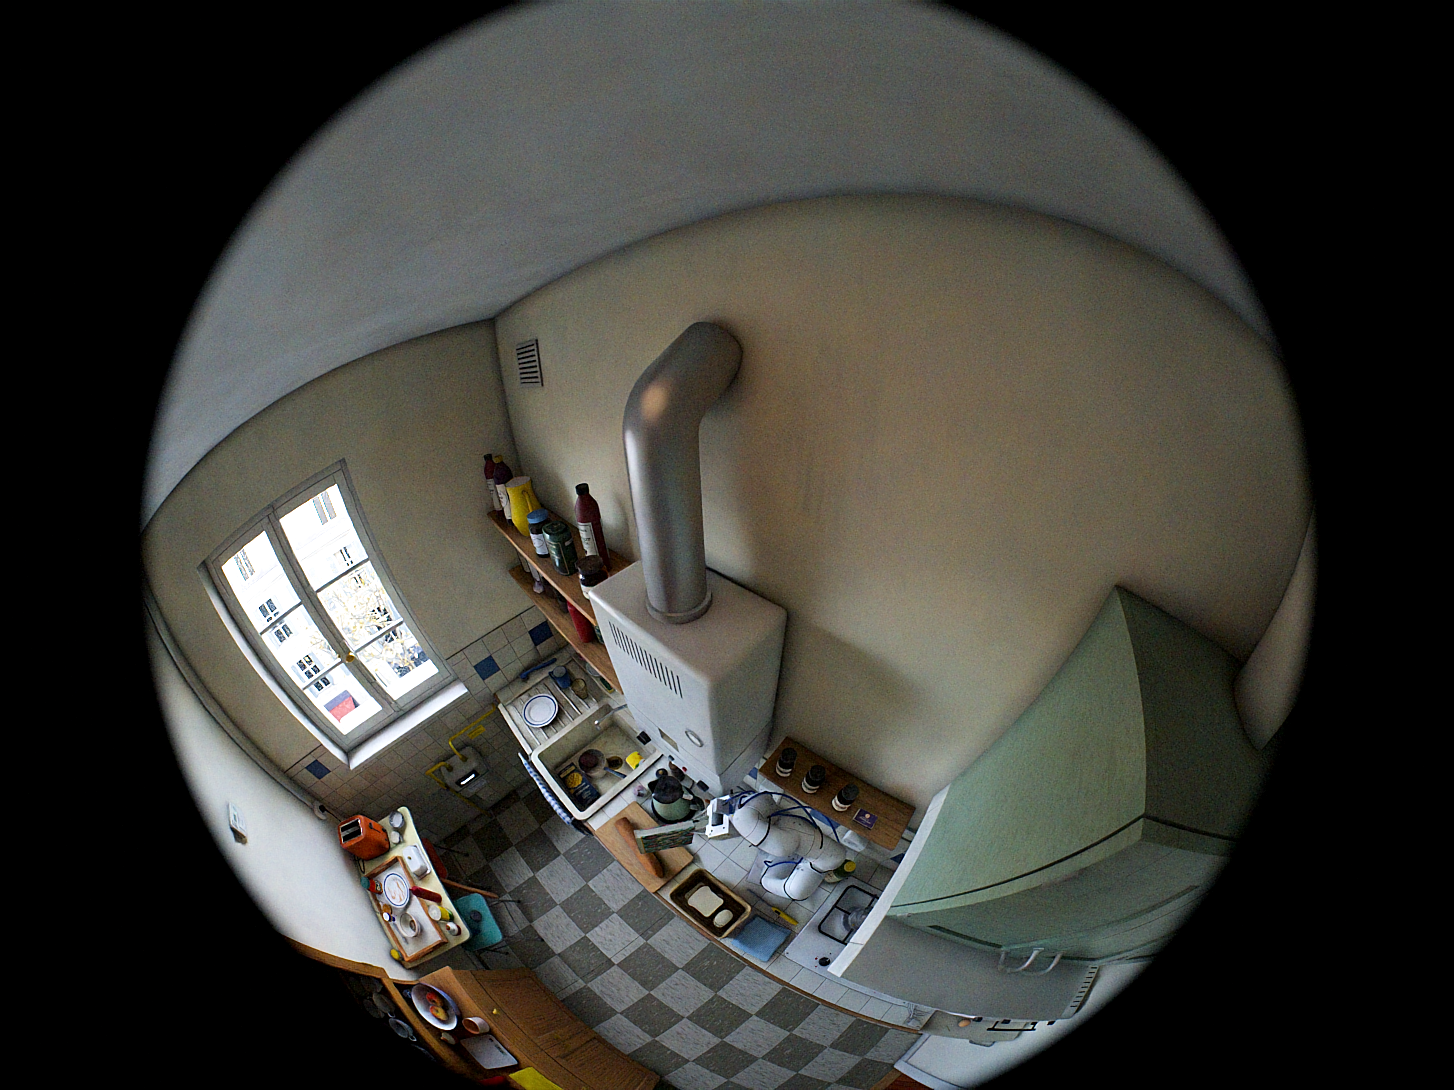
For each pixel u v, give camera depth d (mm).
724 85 89
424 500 1064
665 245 455
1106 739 166
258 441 395
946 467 371
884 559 485
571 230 356
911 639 508
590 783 1354
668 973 954
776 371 462
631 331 599
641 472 476
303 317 169
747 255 391
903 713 581
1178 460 155
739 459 581
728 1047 510
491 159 119
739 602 668
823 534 538
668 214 356
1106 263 127
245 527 436
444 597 1246
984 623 412
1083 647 295
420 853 823
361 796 895
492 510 1327
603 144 151
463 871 1129
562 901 1256
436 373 924
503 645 1556
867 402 401
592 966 924
